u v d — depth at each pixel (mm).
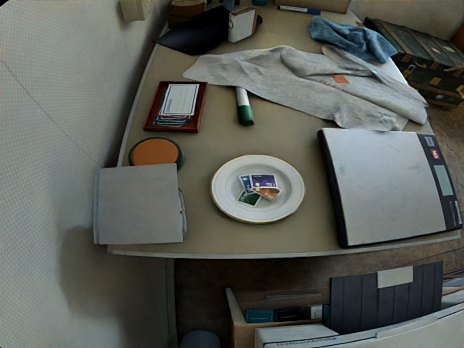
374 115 493
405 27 1249
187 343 757
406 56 1104
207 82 509
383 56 594
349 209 395
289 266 1096
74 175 338
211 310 994
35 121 234
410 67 1197
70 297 278
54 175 285
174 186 305
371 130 462
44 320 201
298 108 507
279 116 500
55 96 265
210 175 442
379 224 387
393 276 373
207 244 395
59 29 220
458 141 1461
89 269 356
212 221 410
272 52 539
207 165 449
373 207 398
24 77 195
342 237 385
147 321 610
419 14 1207
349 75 552
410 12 1213
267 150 467
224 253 391
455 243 1157
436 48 1187
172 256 384
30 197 234
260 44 600
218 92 518
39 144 248
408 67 1191
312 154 469
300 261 1107
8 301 157
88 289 337
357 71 550
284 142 476
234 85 502
